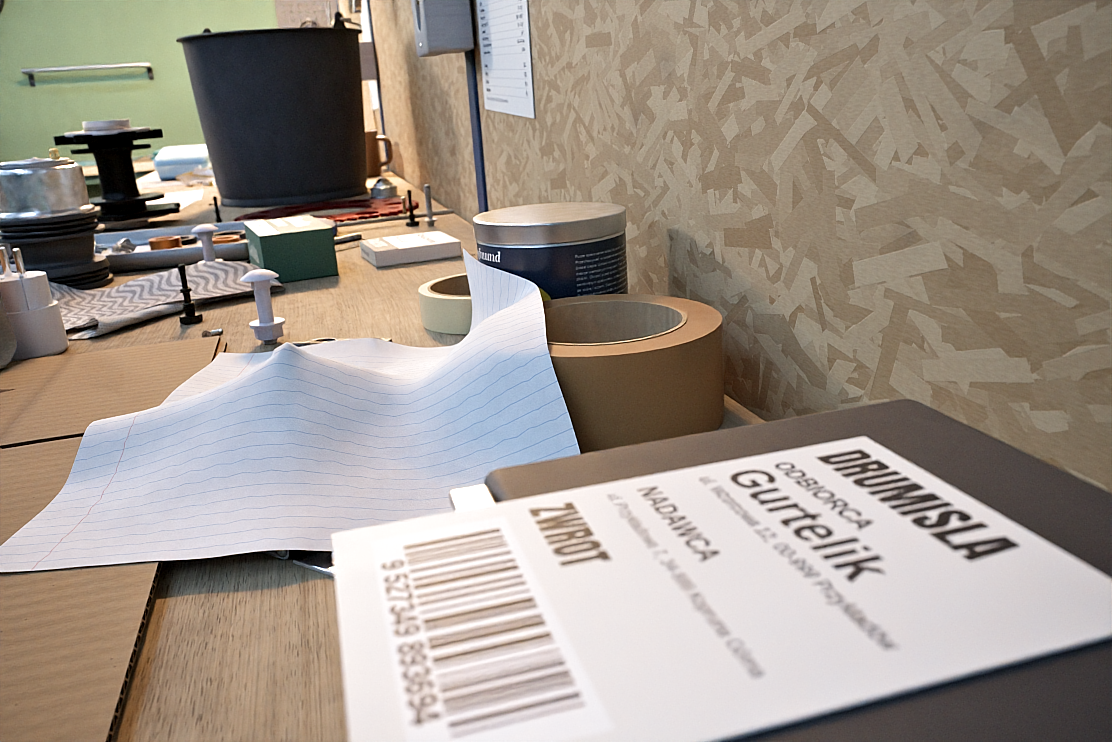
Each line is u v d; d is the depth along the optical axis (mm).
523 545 161
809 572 146
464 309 599
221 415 381
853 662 123
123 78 4459
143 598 287
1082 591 136
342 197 1510
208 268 784
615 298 468
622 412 377
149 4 4408
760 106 399
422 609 143
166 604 297
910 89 301
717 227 459
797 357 399
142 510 344
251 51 1382
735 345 458
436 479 361
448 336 604
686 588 144
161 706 246
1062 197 247
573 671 125
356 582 153
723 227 452
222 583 308
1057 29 241
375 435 382
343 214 1250
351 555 162
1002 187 267
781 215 395
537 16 725
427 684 125
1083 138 237
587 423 379
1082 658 122
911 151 305
